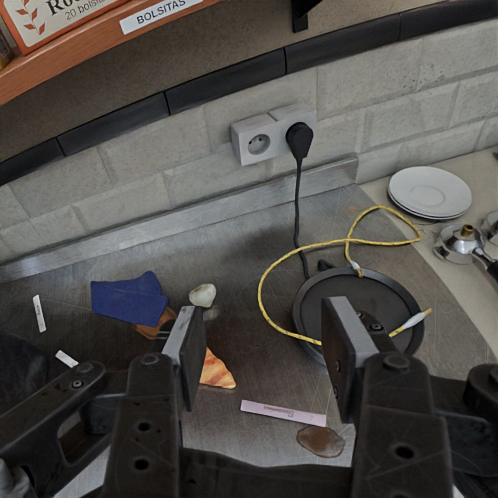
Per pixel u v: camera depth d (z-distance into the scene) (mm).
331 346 75
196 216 608
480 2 219
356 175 494
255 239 539
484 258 283
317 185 506
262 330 438
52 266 776
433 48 296
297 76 395
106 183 606
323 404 334
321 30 336
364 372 55
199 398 429
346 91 389
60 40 245
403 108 379
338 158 480
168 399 60
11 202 667
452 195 365
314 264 449
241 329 457
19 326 717
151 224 640
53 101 493
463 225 317
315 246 465
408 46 309
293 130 407
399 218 420
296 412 343
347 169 468
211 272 549
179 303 546
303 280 445
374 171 478
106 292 641
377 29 305
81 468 81
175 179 576
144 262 648
